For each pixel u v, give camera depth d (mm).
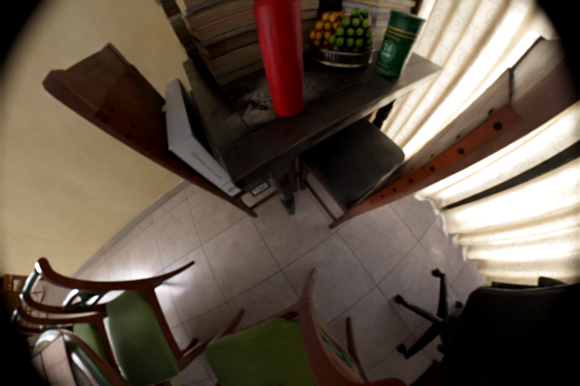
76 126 348
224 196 552
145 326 352
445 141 161
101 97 145
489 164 399
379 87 249
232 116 248
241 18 209
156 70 458
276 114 235
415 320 579
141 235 1004
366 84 255
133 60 367
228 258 881
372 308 664
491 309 194
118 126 169
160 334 356
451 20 260
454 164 125
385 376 459
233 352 322
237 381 272
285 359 303
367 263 779
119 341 305
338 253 829
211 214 1022
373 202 330
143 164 749
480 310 228
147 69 430
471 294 302
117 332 323
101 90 147
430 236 774
